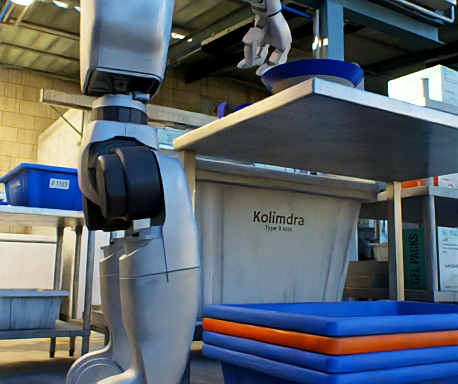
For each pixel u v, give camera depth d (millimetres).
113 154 699
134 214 686
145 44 787
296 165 1378
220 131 1065
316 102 871
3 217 2819
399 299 1529
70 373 857
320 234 1553
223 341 1068
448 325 956
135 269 663
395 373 872
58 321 3169
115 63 781
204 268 1356
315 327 846
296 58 7323
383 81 8152
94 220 890
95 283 5108
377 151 1207
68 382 854
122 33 772
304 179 1472
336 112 923
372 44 6589
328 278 1573
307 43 6752
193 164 1228
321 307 1303
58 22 5191
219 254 1383
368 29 6128
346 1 3527
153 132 793
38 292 2702
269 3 1067
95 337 4258
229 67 7391
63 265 5494
